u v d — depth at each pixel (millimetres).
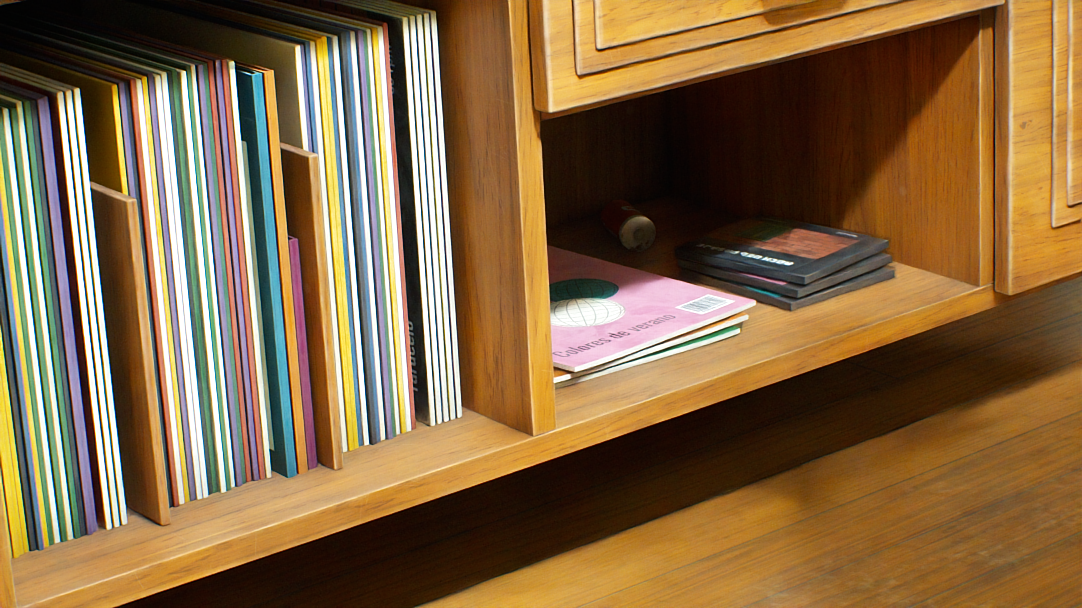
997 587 2032
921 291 2218
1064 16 2170
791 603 2027
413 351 1972
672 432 2380
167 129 1779
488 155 1906
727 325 2133
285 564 2147
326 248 1886
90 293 1768
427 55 1897
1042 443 2307
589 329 2118
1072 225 2244
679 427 2391
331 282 1895
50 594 1722
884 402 2423
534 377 1934
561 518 2208
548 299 1925
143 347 1778
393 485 1875
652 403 2013
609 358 2053
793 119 2357
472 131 1914
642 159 2498
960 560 2084
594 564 2116
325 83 1852
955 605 2006
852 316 2166
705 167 2472
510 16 1844
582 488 2267
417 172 1915
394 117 1915
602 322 2132
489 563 2128
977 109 2172
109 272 1790
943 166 2220
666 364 2081
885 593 2034
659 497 2240
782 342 2115
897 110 2248
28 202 1727
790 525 2169
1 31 1925
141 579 1759
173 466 1844
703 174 2477
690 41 1919
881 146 2275
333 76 1857
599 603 2046
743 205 2442
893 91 2246
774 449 2329
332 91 1859
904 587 2042
